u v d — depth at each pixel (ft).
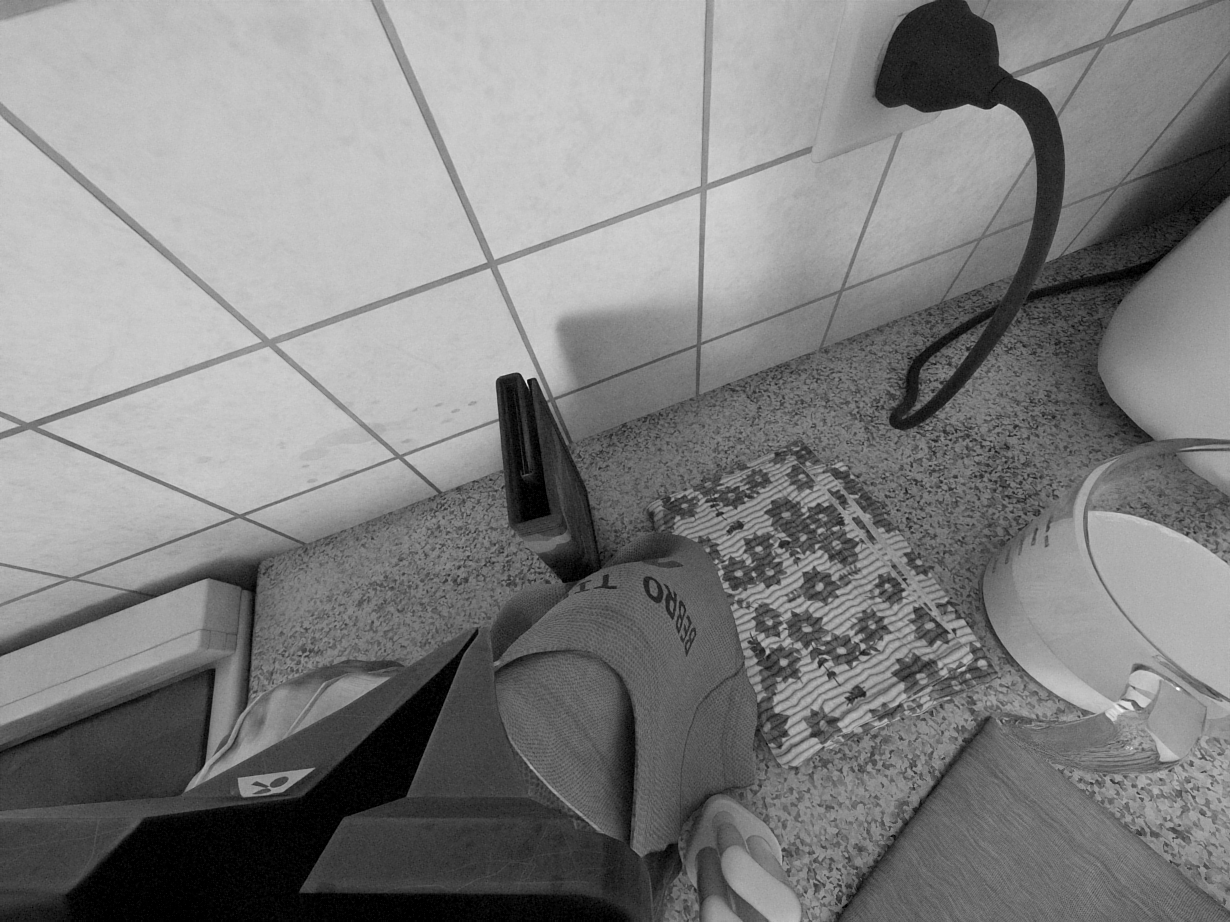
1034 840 0.689
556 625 0.514
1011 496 0.951
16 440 0.677
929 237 0.995
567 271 0.756
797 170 0.750
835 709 0.766
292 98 0.479
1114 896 0.651
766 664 0.806
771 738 0.767
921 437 1.043
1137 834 0.688
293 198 0.549
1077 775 0.728
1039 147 0.528
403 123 0.526
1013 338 1.136
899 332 1.194
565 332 0.862
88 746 0.947
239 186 0.523
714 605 0.737
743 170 0.717
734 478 1.026
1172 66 0.843
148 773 0.905
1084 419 1.010
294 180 0.535
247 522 0.996
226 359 0.682
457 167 0.580
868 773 0.764
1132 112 0.902
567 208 0.670
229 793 0.200
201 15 0.416
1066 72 0.775
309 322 0.679
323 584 1.075
